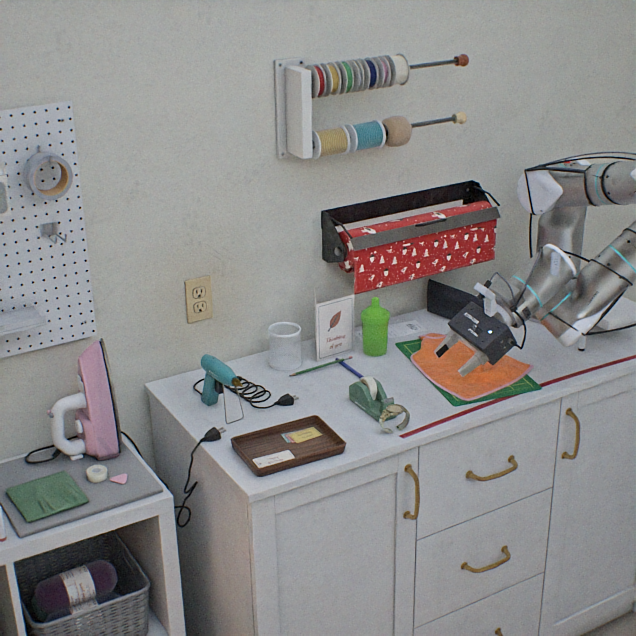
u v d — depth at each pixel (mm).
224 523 2386
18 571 2585
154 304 2598
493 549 2687
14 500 2321
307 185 2704
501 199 3061
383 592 2543
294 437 2383
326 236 2760
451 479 2511
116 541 2648
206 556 2551
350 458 2317
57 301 2438
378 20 2638
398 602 2571
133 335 2598
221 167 2559
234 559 2383
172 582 2457
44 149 2296
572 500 2798
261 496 2211
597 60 3063
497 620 2803
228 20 2433
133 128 2408
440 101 2825
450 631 2717
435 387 2604
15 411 2505
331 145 2577
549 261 2415
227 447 2363
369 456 2330
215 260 2643
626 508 2940
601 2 2993
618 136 3217
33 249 2364
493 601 2764
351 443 2373
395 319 2963
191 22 2389
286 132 2601
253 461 2297
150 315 2603
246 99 2529
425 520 2516
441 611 2669
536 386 2597
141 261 2538
